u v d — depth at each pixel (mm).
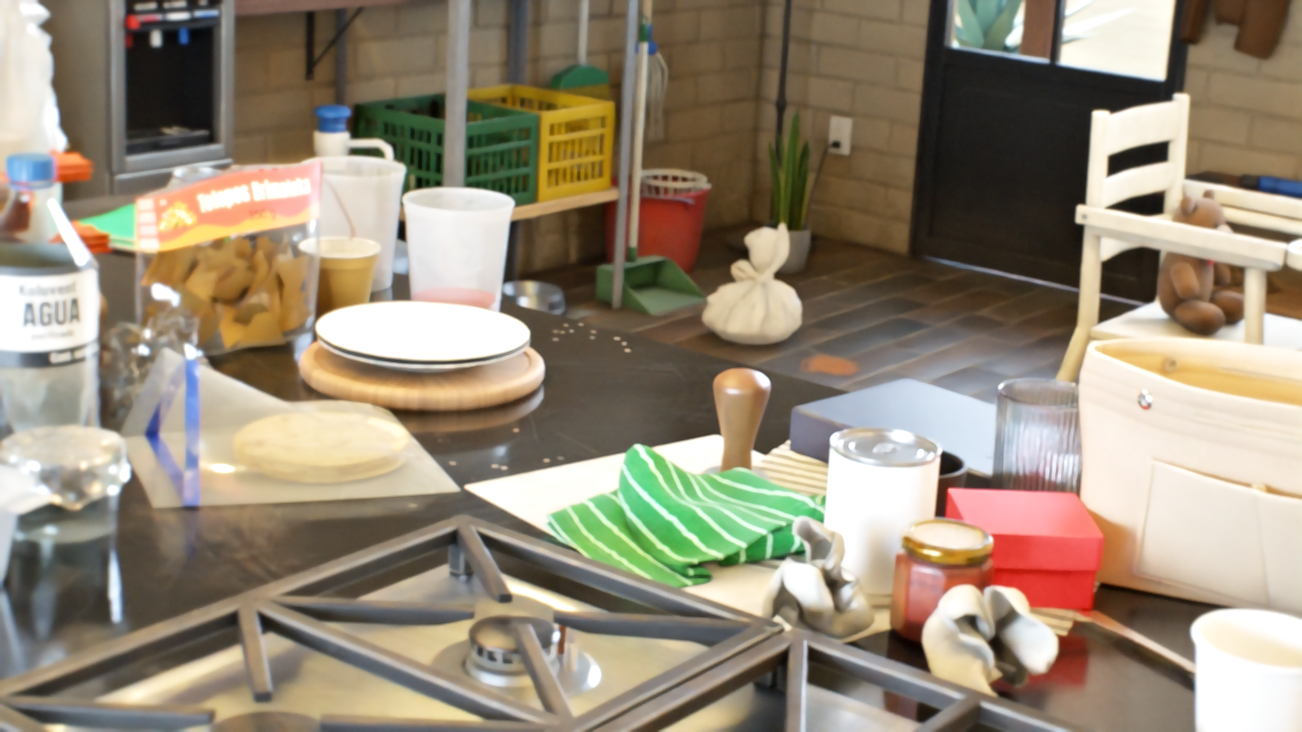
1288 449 1500
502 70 5911
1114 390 1574
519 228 6048
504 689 1344
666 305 5931
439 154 5628
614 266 5868
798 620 1464
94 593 1463
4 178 2066
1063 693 1417
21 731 1159
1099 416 1593
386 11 5487
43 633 1395
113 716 1192
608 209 6181
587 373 2059
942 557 1450
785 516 1633
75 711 1191
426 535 1483
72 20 4350
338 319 2017
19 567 1498
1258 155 6029
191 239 1990
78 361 1593
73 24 4350
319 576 1400
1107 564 1604
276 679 1343
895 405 1886
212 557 1541
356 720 1199
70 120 4411
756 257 5604
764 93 6973
